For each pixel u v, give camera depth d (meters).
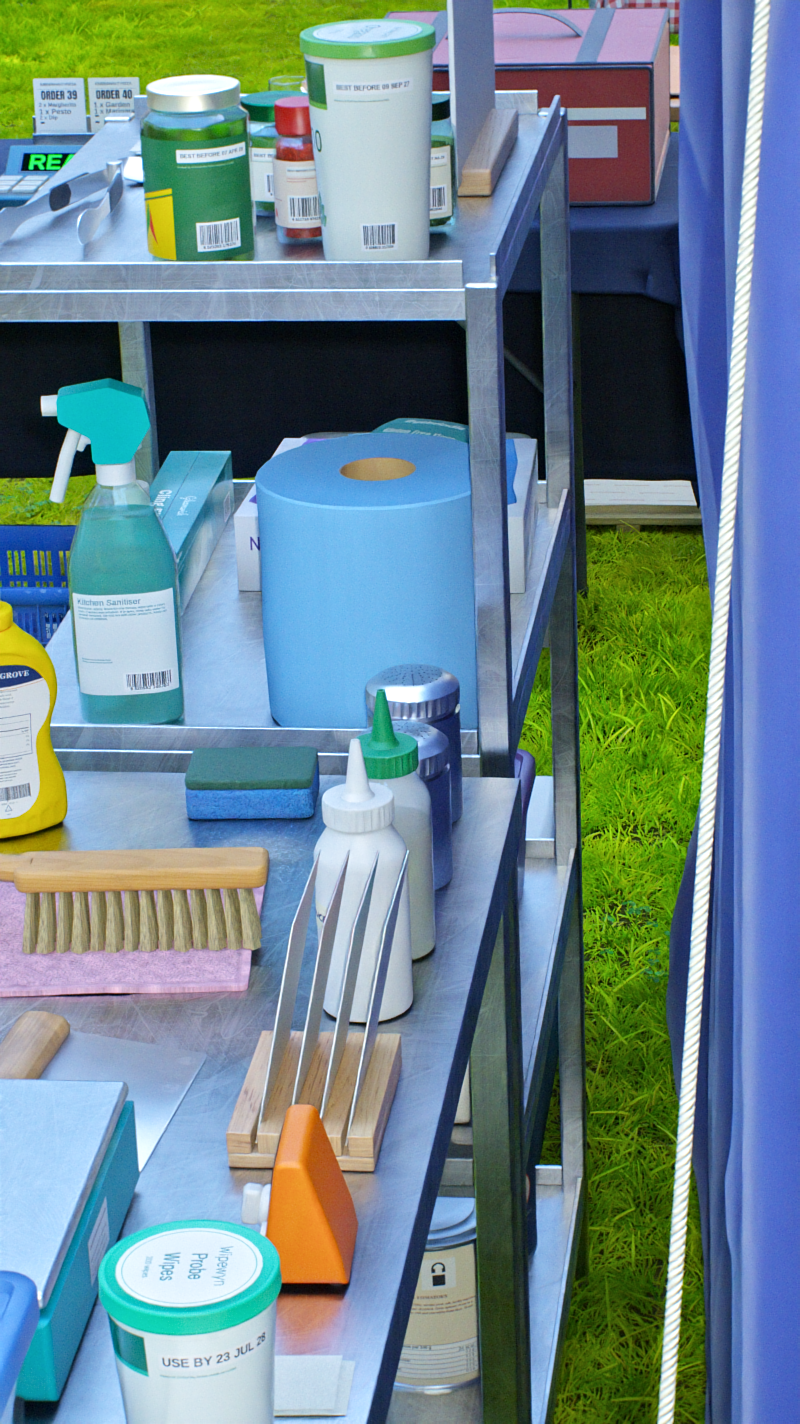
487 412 2.381
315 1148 1.804
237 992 2.140
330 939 1.952
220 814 2.398
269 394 5.346
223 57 9.734
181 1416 1.577
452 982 2.142
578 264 4.530
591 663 4.915
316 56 2.346
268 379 5.334
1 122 8.980
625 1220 3.443
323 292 2.365
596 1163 3.567
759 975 1.303
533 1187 3.177
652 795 4.481
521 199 2.545
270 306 2.374
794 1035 1.302
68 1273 1.720
